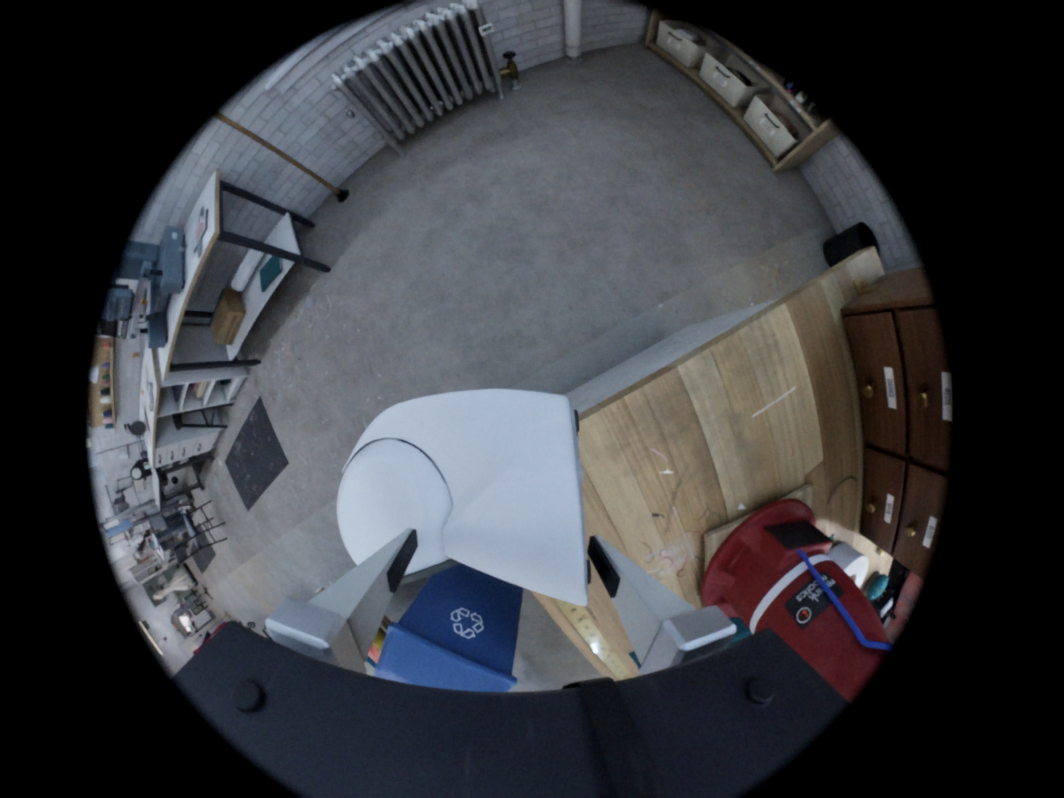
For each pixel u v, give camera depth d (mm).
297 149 675
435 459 121
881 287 132
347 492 121
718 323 588
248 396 1511
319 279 1234
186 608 2658
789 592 160
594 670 1534
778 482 250
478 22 348
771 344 223
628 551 296
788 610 148
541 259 1071
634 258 1010
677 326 1042
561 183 974
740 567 240
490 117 913
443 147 987
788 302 207
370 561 76
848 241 556
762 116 494
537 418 114
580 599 82
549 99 842
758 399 238
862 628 71
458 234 1092
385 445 126
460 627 863
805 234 774
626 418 267
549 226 1033
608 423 271
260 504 1738
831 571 138
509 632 930
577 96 814
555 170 960
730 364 238
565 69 756
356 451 132
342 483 124
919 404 90
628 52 633
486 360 1196
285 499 1632
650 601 64
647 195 925
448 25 340
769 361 227
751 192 799
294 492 1589
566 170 953
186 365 827
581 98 816
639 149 863
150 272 343
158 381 710
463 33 407
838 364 204
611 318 1083
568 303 1097
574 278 1070
